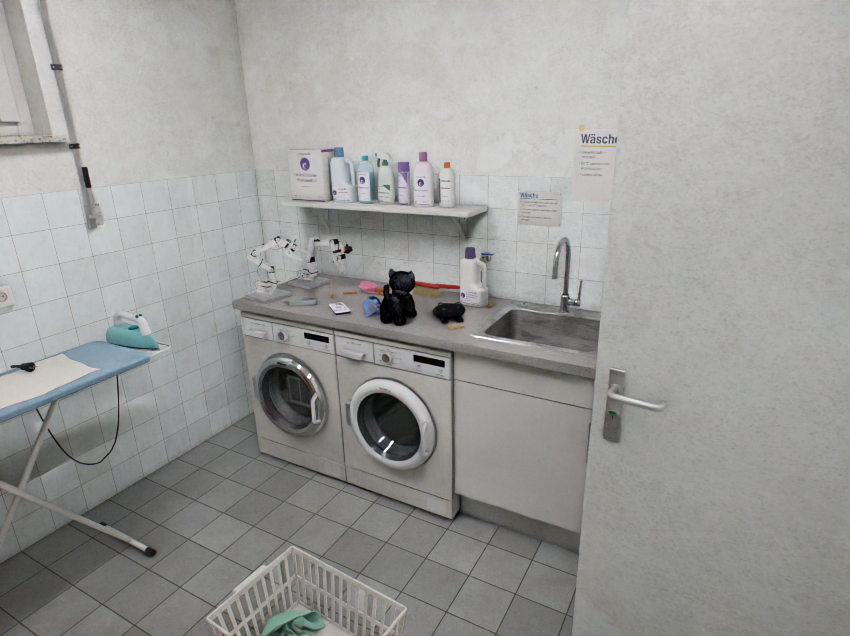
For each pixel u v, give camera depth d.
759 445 1.315
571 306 2.557
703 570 1.494
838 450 1.219
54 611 2.112
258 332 2.750
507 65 2.367
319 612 2.055
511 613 2.055
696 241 1.269
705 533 1.460
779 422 1.275
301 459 2.929
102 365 2.134
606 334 1.465
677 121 1.222
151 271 2.772
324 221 3.076
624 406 1.494
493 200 2.586
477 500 2.523
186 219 2.905
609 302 1.435
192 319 3.031
